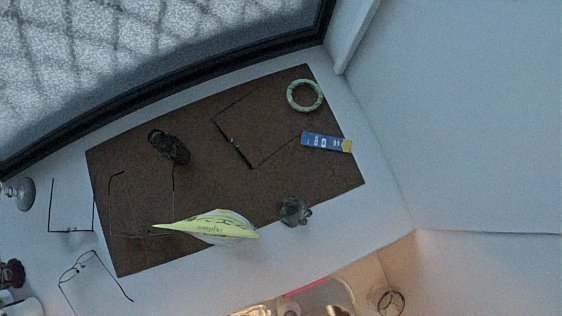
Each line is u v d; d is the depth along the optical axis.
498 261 0.252
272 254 0.443
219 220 0.320
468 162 0.269
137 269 0.431
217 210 0.392
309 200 0.459
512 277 0.230
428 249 0.424
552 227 0.164
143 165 0.468
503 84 0.183
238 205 0.456
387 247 0.613
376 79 0.404
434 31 0.241
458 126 0.267
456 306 0.366
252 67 0.511
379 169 0.473
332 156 0.474
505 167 0.213
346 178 0.467
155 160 0.470
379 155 0.478
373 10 0.315
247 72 0.508
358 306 0.662
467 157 0.268
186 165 0.469
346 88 0.504
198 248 0.441
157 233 0.444
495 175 0.230
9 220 0.442
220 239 0.316
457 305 0.363
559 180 0.149
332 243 0.447
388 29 0.317
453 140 0.284
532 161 0.176
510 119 0.189
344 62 0.457
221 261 0.439
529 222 0.193
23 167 0.455
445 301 0.401
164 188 0.460
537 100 0.152
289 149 0.476
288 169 0.469
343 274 0.681
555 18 0.106
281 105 0.492
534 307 0.194
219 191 0.460
